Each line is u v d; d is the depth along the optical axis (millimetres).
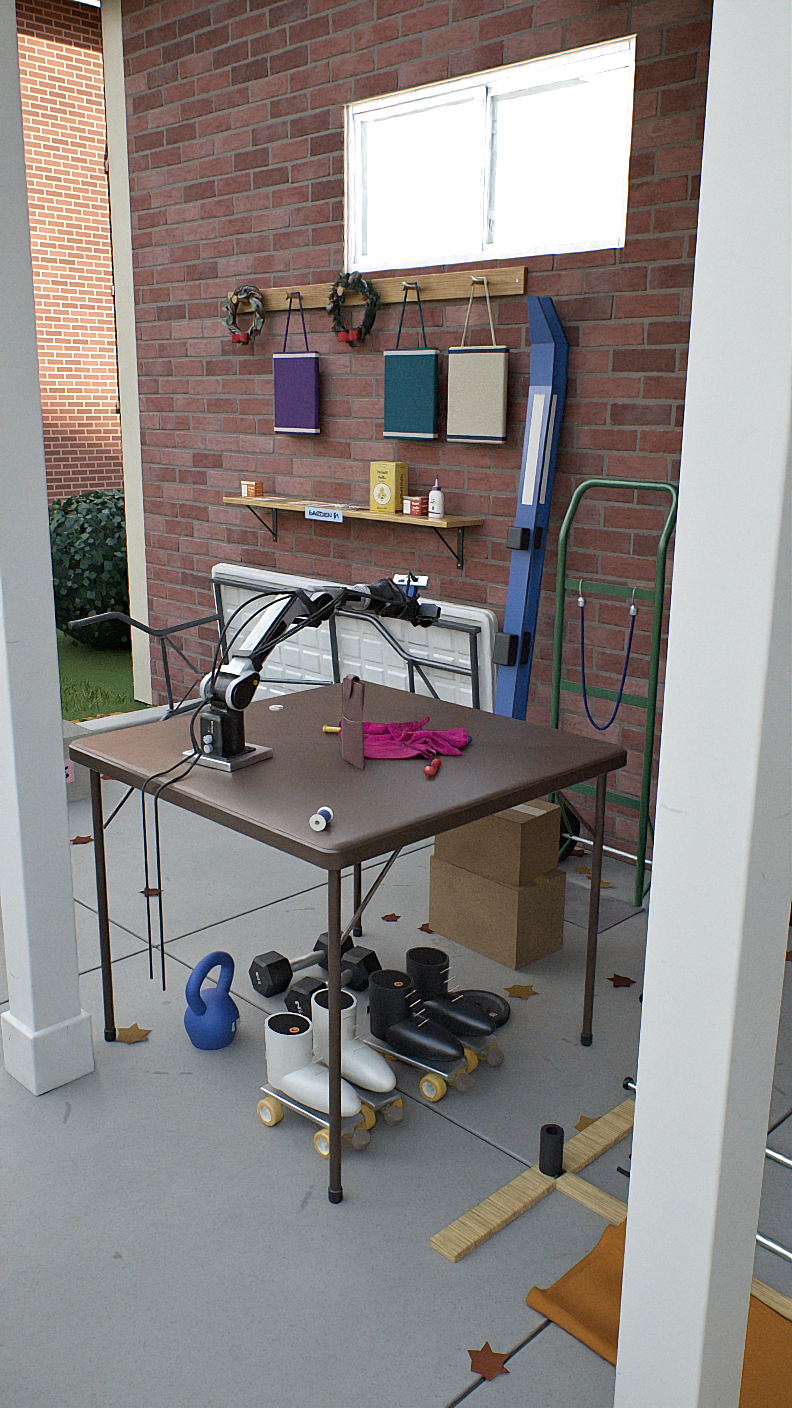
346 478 4317
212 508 4932
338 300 4128
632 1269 1353
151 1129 2336
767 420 1057
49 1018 2441
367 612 4129
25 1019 2443
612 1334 1807
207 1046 2610
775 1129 2362
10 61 2015
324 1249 2013
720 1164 1242
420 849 3805
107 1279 1939
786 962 3066
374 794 2170
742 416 1074
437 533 3877
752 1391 1723
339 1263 1981
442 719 2683
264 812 2069
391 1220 2086
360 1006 2818
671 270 3241
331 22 3982
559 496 3645
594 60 3340
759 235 1033
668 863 1218
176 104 4644
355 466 4273
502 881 3004
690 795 1185
